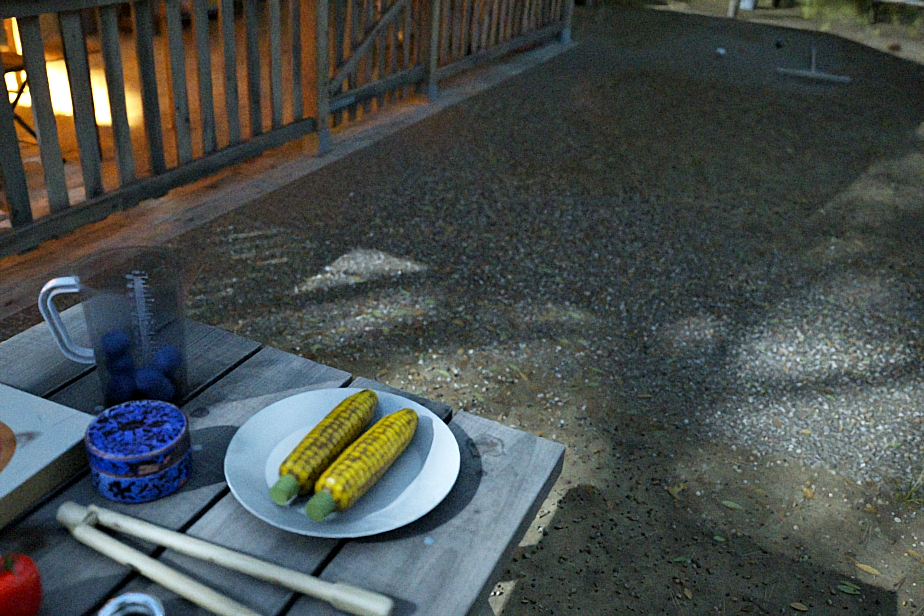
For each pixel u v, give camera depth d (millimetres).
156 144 3178
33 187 3471
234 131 3575
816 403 2443
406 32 4709
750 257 3342
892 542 1940
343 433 893
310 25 3827
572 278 3063
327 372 1070
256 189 3629
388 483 884
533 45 6881
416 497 860
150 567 743
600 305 2891
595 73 6158
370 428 905
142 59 3004
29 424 880
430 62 4945
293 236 3212
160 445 828
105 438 831
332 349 2519
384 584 767
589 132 4766
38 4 2523
